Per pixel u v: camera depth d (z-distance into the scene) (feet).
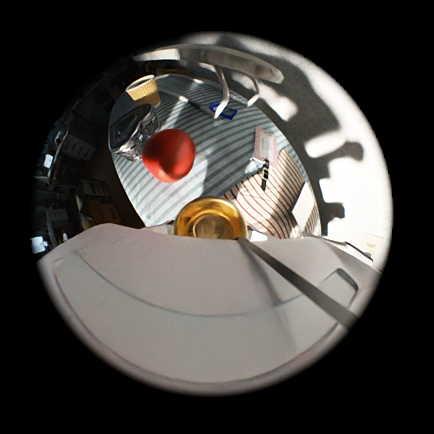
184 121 0.344
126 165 0.339
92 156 2.282
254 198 0.408
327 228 0.680
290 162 0.410
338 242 0.170
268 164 0.378
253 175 0.398
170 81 0.257
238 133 0.375
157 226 0.237
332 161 0.312
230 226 0.304
